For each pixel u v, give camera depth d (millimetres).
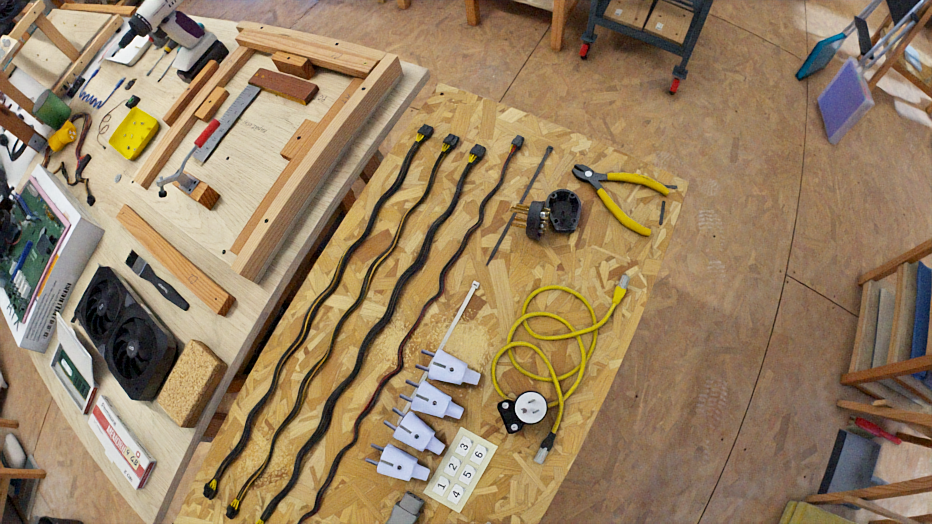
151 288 574
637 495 1078
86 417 510
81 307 534
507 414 452
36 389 1396
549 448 457
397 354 517
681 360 1198
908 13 941
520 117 623
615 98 1548
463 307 531
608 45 1652
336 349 532
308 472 480
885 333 1016
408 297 546
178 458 479
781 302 1209
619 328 503
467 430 481
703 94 1521
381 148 1575
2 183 673
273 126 634
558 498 1106
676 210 546
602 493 1094
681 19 1405
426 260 561
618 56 1625
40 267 540
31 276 537
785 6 1697
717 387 1153
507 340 509
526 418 444
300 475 480
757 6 1701
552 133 608
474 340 518
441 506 453
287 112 641
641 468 1104
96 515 1172
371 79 595
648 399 1172
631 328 501
